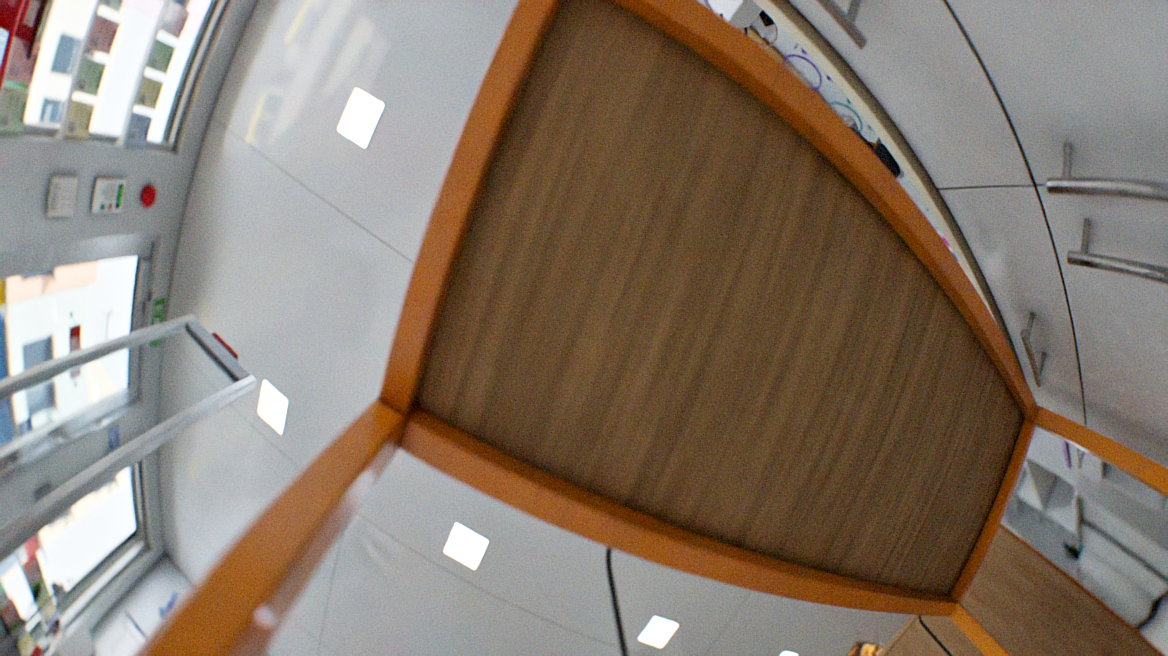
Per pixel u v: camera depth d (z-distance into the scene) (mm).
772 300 318
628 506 334
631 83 281
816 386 335
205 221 1496
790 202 306
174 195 1329
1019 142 192
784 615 2211
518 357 306
